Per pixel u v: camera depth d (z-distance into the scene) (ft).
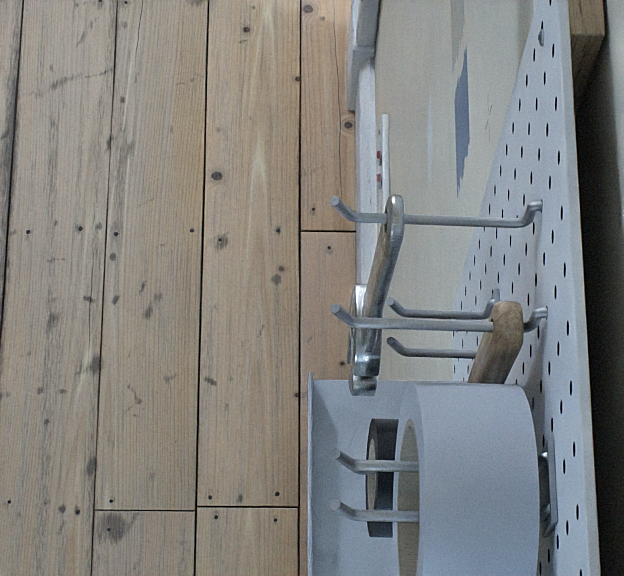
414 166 6.031
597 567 2.237
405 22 6.516
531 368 2.735
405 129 6.459
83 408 8.417
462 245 4.487
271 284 8.663
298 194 8.839
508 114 3.035
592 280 2.666
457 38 4.649
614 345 2.490
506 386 2.634
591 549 2.245
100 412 8.411
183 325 8.578
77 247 8.711
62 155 8.887
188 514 8.245
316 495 3.447
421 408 2.546
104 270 8.680
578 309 2.361
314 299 8.639
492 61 3.913
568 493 2.385
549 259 2.570
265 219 8.786
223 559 8.171
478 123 4.167
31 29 9.138
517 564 2.476
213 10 9.202
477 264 3.467
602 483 2.568
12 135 8.922
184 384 8.471
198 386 8.491
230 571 8.152
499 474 2.484
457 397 2.577
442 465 2.483
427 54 5.569
